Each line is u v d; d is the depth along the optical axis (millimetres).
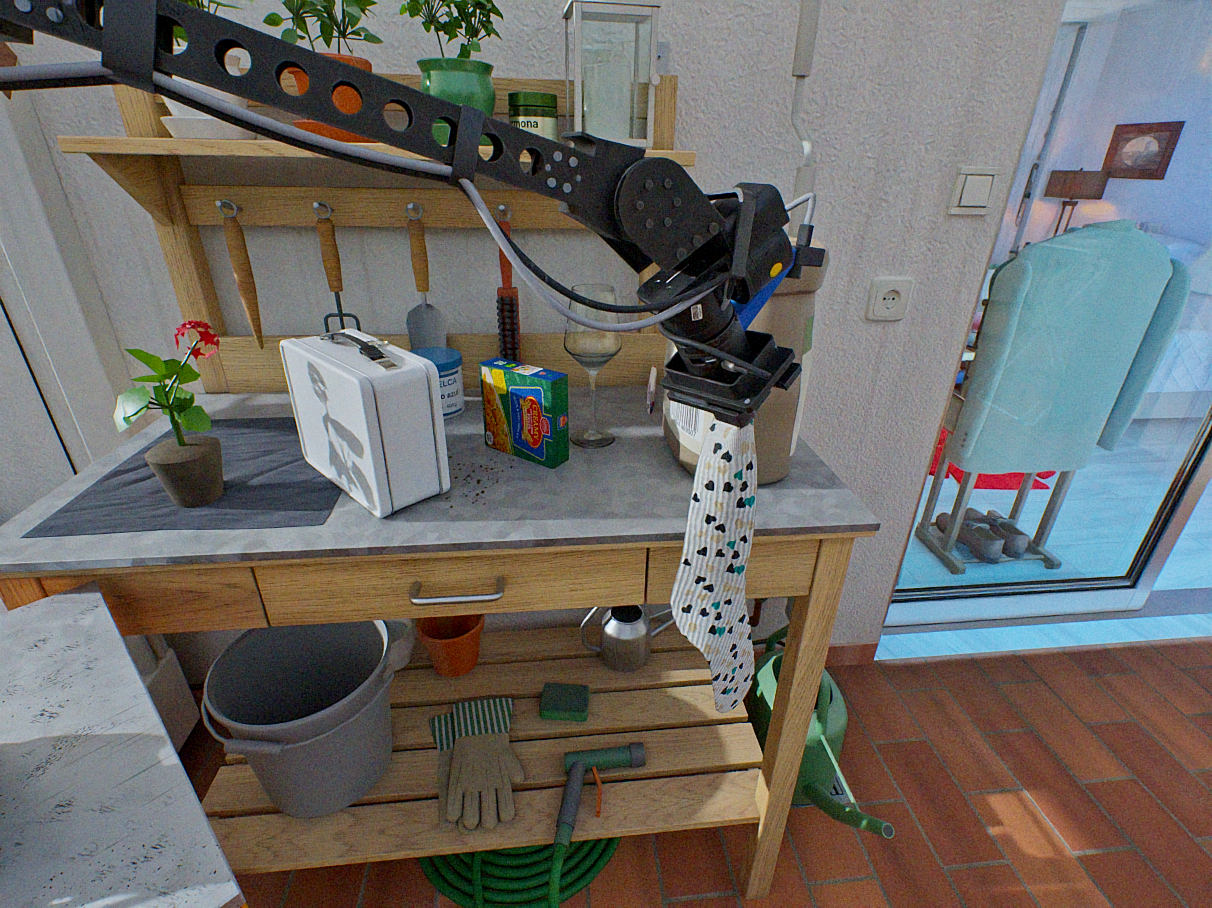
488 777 1033
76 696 512
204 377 1042
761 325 689
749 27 954
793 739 910
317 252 1030
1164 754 1398
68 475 1158
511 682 1252
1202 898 1122
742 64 975
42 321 976
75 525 673
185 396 700
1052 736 1436
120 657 553
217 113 306
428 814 997
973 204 1104
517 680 1257
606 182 398
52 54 872
